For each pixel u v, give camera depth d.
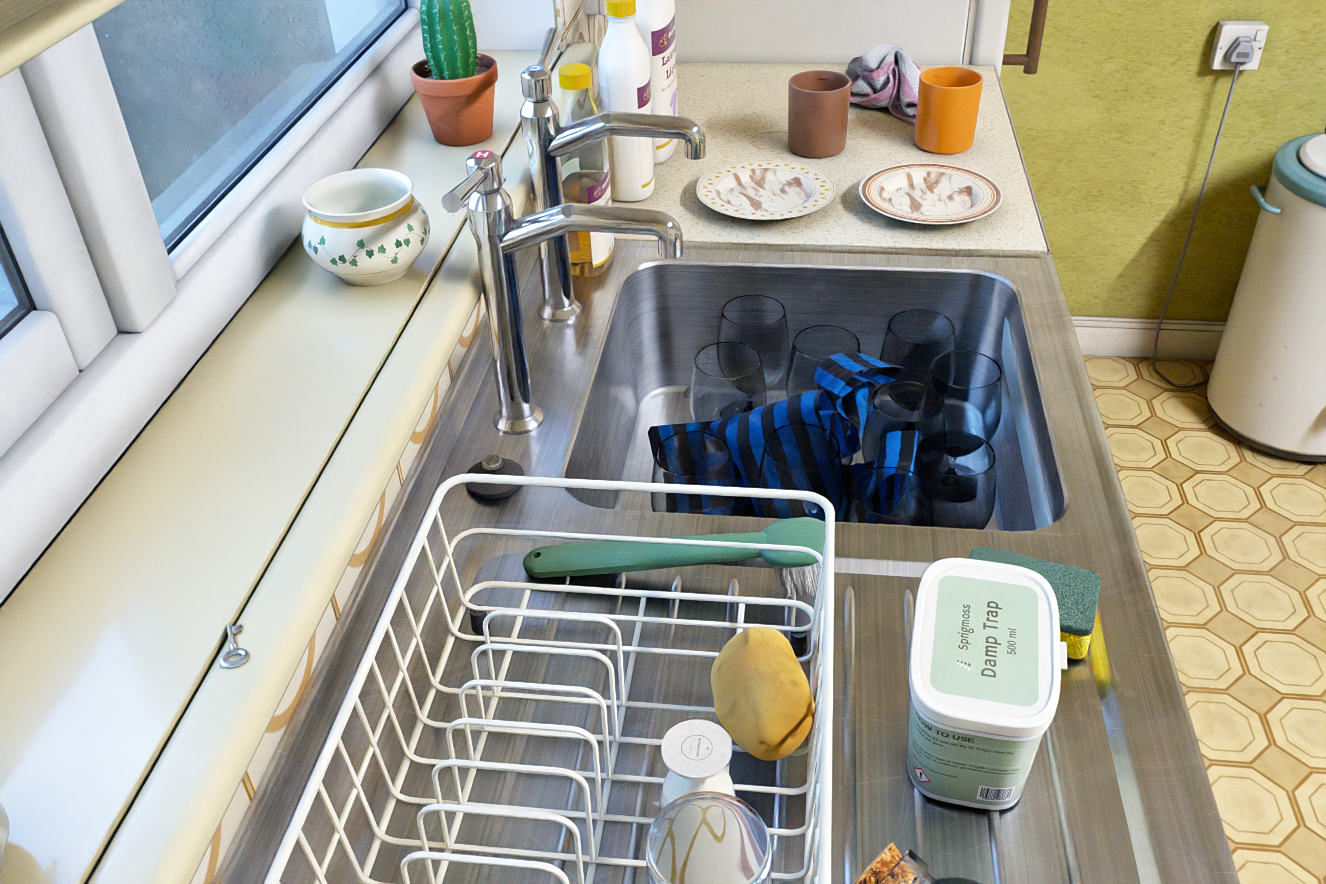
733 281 1.330
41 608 0.691
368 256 0.949
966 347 1.336
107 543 0.736
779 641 0.756
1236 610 2.085
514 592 0.913
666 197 1.457
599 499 1.165
